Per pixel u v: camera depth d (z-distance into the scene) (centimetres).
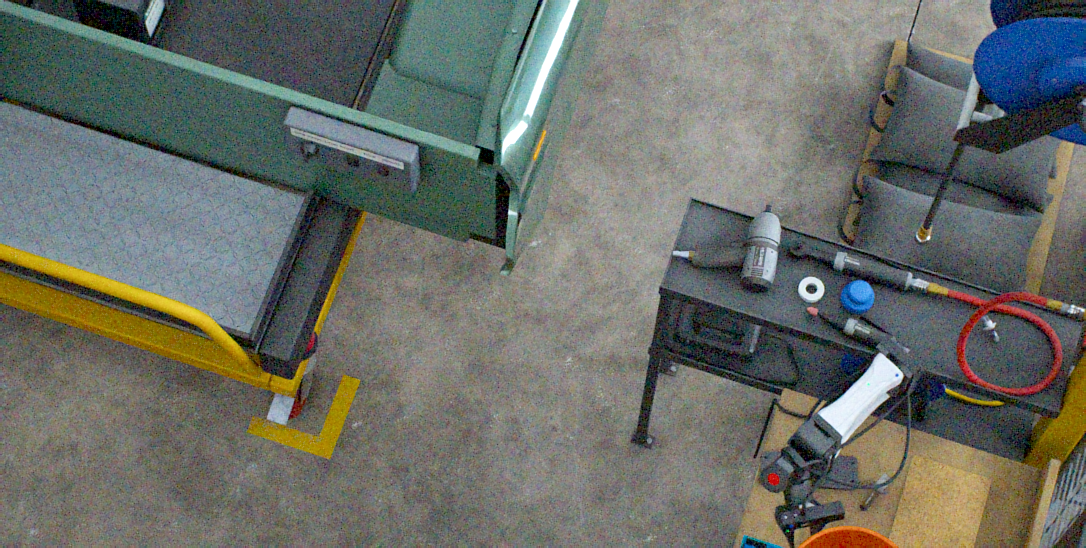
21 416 569.7
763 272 471.9
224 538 558.7
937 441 476.0
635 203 593.9
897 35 613.6
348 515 561.3
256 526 560.0
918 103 582.2
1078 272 588.4
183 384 573.5
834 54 611.2
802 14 615.6
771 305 476.2
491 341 579.0
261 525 560.1
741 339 503.4
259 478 564.6
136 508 561.2
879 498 471.2
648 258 588.2
